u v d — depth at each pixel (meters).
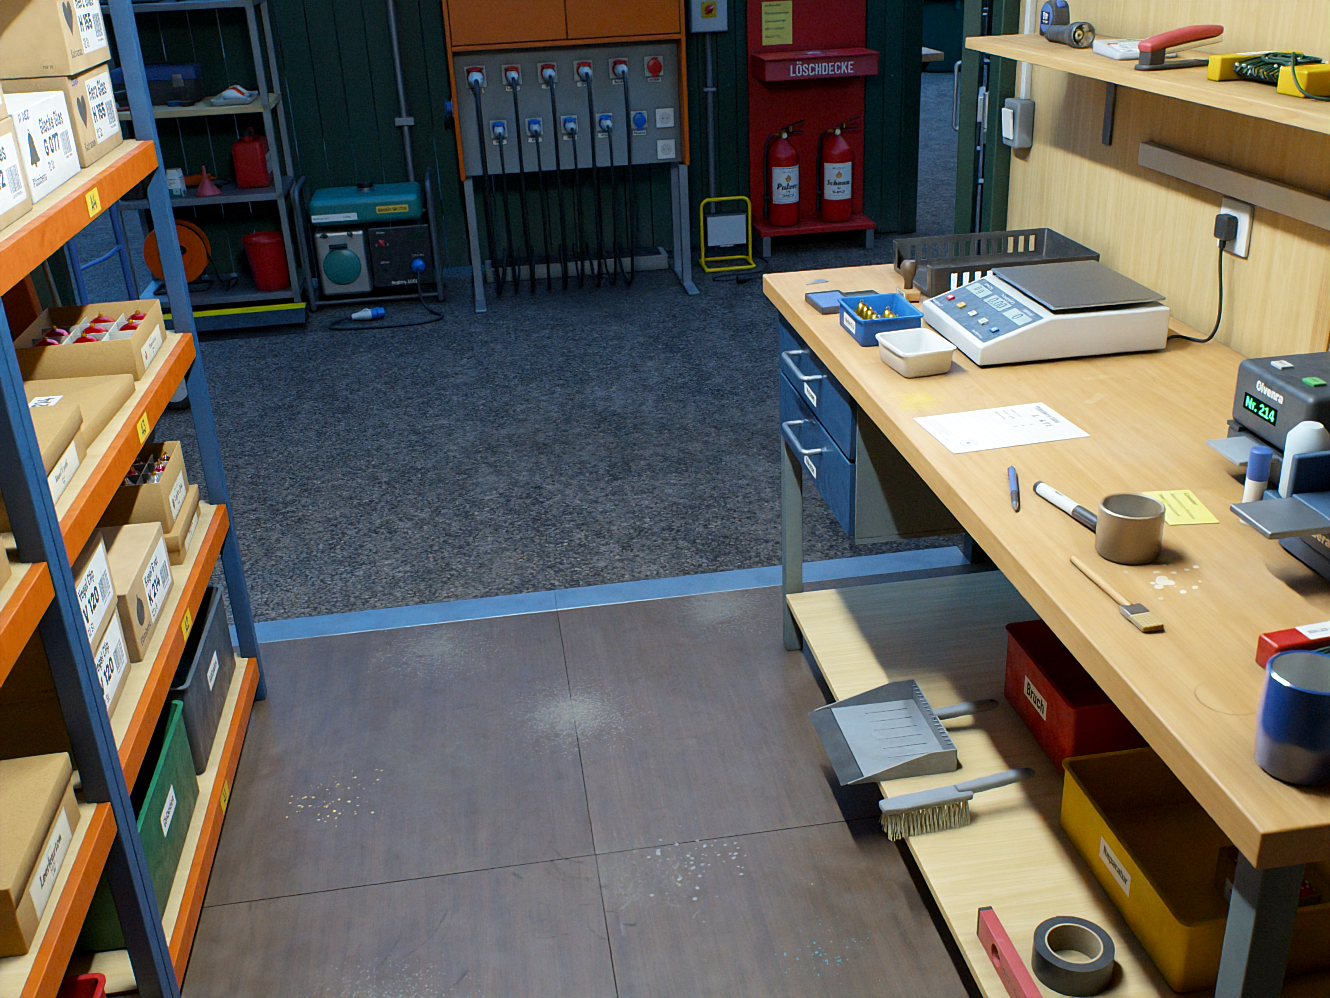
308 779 2.711
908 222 6.975
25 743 1.887
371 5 6.034
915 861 2.399
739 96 6.585
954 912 2.057
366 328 5.757
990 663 2.723
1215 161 2.204
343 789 2.675
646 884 2.373
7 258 1.663
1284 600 1.422
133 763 1.971
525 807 2.595
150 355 2.462
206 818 2.420
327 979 2.192
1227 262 2.199
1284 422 1.646
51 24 2.112
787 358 2.547
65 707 1.780
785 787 2.618
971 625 2.869
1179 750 1.198
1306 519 1.432
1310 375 1.661
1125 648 1.345
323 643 3.226
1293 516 1.440
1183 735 1.202
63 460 1.915
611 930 2.269
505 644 3.184
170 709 2.418
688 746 2.761
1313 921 1.865
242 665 2.920
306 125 6.198
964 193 3.258
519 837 2.510
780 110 6.618
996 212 3.092
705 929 2.262
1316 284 1.969
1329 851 1.094
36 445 1.692
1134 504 1.550
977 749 2.449
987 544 1.630
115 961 2.090
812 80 6.583
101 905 2.074
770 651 3.101
